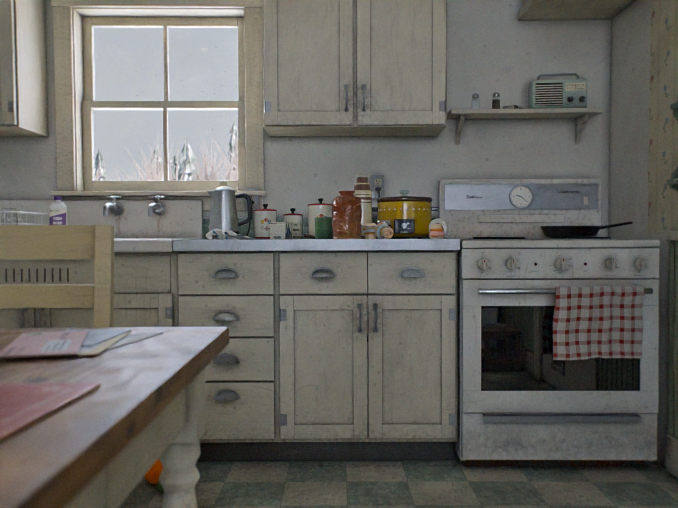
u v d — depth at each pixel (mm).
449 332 2732
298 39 2981
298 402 2748
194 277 2724
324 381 2746
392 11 2978
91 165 3387
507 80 3299
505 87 3300
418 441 2767
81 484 562
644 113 2935
